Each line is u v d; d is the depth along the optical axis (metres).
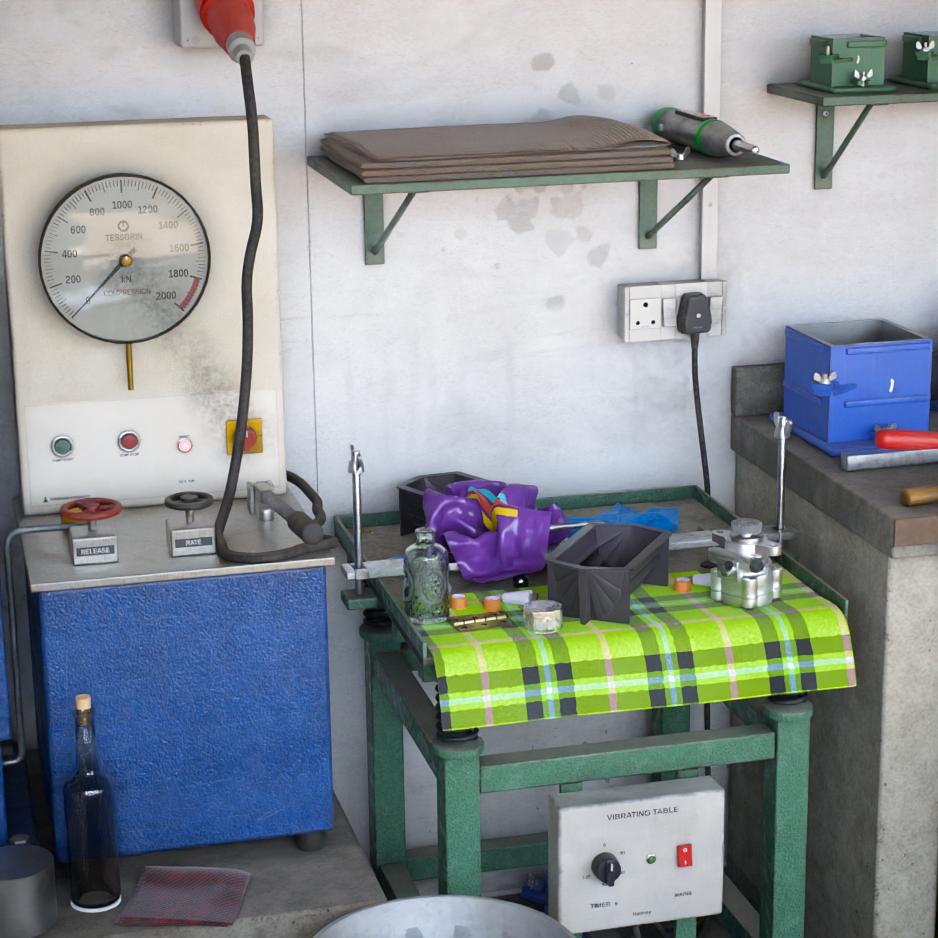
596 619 2.945
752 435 3.439
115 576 2.813
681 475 3.538
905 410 3.317
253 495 3.066
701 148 3.163
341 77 3.230
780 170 3.087
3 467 3.254
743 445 3.481
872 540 3.027
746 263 3.470
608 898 2.970
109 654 2.847
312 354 3.330
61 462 3.070
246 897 2.874
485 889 3.644
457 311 3.370
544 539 3.081
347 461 3.388
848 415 3.293
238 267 3.062
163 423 3.092
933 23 3.445
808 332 3.415
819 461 3.240
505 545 3.087
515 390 3.427
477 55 3.273
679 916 3.006
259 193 2.912
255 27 2.975
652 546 2.999
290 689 2.924
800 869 3.095
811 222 3.480
